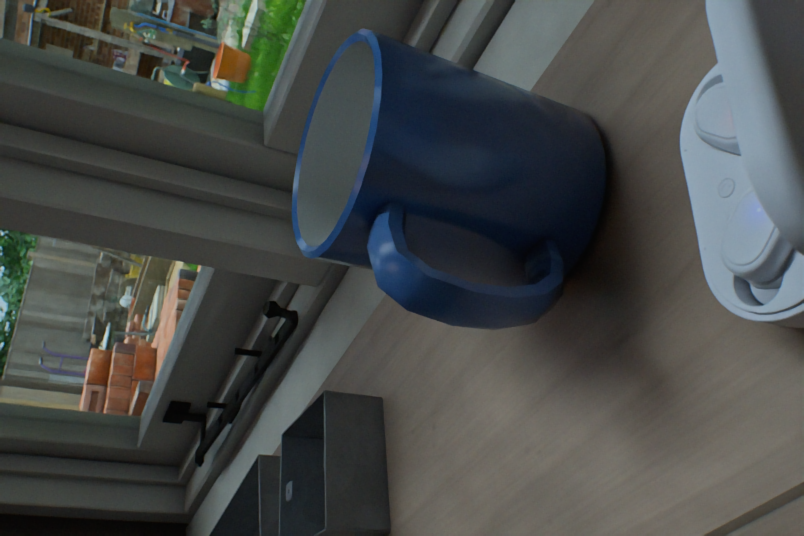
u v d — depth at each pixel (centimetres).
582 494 23.5
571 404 24.8
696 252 21.1
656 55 24.3
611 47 26.6
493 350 29.9
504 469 27.7
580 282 25.6
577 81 28.2
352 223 22.0
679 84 23.0
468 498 29.5
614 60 26.3
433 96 22.1
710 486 19.1
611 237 24.6
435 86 22.4
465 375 31.6
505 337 29.3
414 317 37.3
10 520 80.4
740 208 16.7
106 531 84.3
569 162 24.2
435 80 22.5
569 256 25.2
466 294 19.7
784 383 17.7
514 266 25.0
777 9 14.7
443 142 22.0
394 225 20.8
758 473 17.9
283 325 60.2
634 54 25.4
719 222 17.9
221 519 52.6
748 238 16.3
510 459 27.4
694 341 20.6
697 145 19.0
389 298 40.7
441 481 31.7
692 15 23.1
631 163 24.4
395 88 21.5
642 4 25.5
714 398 19.6
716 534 18.8
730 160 17.9
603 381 23.6
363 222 22.1
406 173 21.6
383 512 35.5
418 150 21.6
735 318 19.4
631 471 21.8
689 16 23.2
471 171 22.5
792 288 15.7
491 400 29.4
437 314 20.0
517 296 20.6
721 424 19.2
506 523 26.9
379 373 40.0
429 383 34.5
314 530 40.7
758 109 13.3
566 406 25.1
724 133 17.5
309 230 26.7
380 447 37.4
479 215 23.1
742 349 19.0
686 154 19.4
